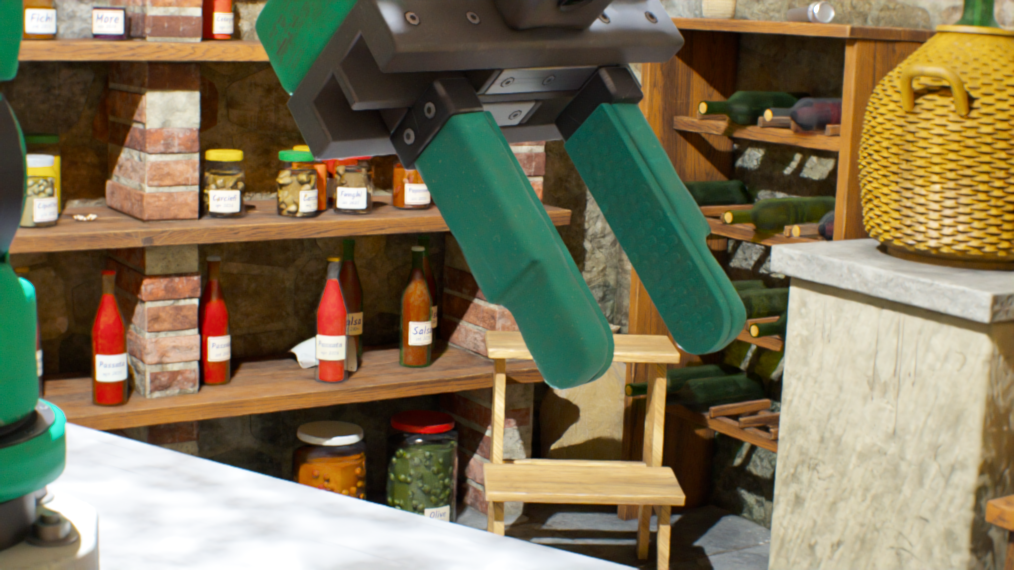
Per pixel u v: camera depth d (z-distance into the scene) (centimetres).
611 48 42.2
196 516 90.0
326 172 329.5
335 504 93.5
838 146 304.9
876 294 255.7
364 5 37.5
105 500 92.1
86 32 318.0
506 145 39.1
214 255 342.3
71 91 318.0
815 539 275.8
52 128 317.1
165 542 85.3
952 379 245.9
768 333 328.2
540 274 37.4
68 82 317.3
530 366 351.0
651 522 361.6
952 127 250.1
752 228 327.4
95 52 283.1
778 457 283.4
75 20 316.2
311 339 345.3
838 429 269.4
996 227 251.7
